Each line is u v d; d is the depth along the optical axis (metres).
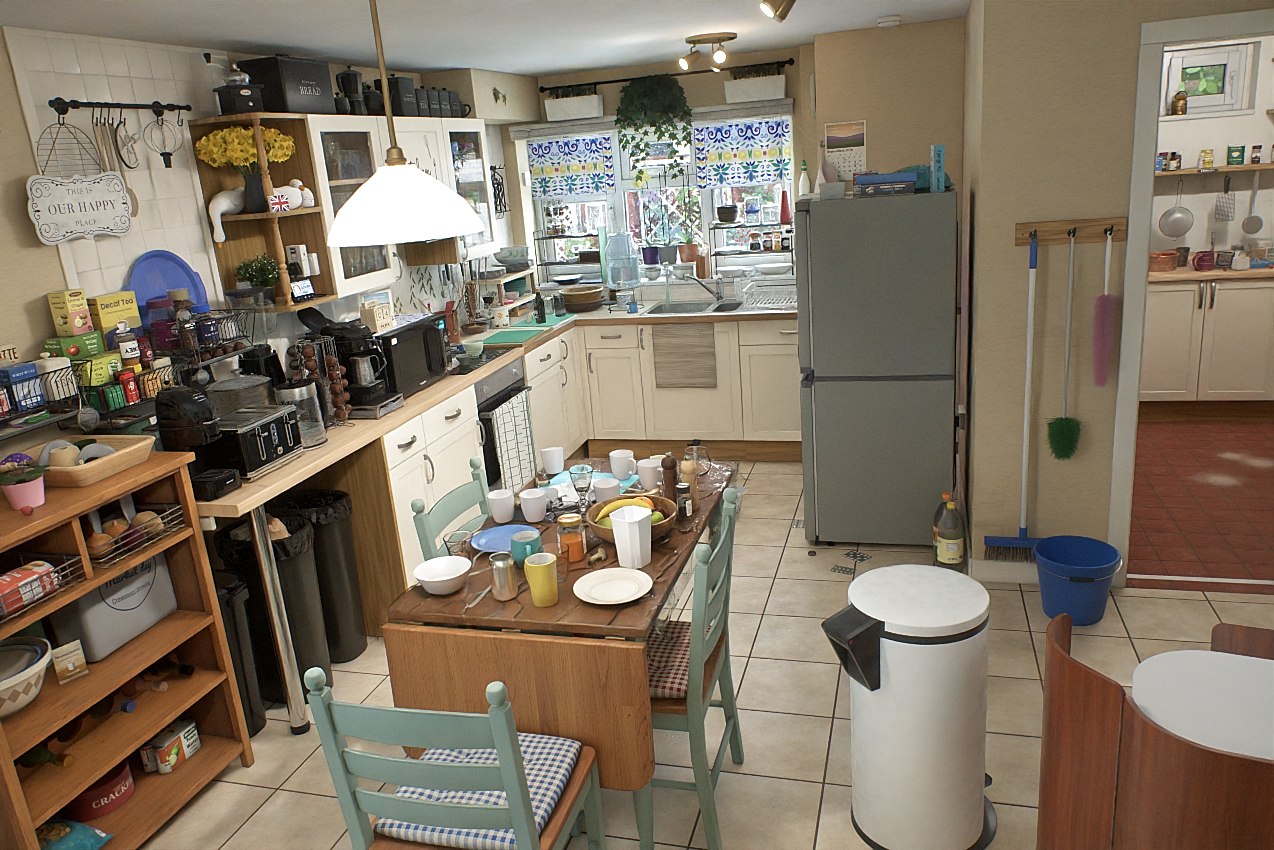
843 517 4.228
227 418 3.079
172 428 2.815
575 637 2.235
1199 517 4.284
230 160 3.384
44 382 2.608
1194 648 3.251
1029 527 3.752
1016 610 3.607
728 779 2.785
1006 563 3.806
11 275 2.758
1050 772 2.201
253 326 3.405
